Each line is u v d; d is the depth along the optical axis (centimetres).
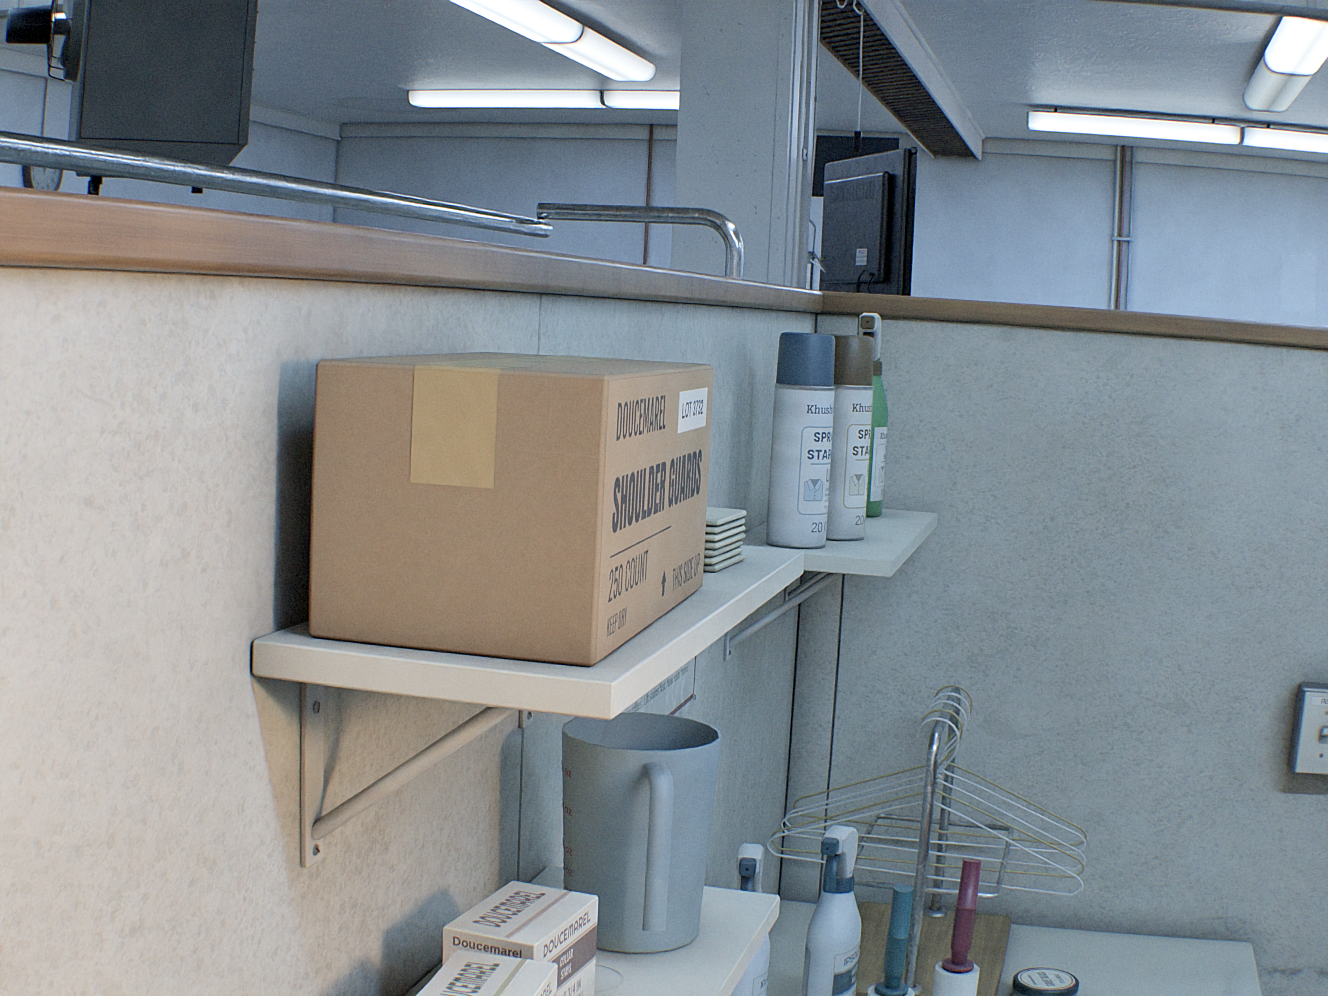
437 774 110.3
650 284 147.0
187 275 75.3
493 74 921.9
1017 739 233.3
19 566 64.3
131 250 68.4
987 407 230.4
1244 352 220.2
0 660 63.3
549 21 679.7
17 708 64.6
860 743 239.3
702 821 116.7
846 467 194.5
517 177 1175.0
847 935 190.4
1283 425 219.6
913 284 1109.9
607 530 82.1
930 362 231.9
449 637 83.1
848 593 237.9
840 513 195.0
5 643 63.6
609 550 82.7
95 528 69.6
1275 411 219.8
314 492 84.1
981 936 223.6
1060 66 766.3
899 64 720.0
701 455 103.1
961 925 187.3
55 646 67.1
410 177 1196.0
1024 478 229.9
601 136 1154.8
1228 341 220.7
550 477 81.2
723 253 468.2
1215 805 226.5
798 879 243.5
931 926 227.4
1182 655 226.1
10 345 62.6
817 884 242.8
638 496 87.8
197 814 79.6
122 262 68.0
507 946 97.4
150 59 384.8
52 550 66.5
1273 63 627.3
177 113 389.2
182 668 77.5
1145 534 226.1
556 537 81.4
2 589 63.2
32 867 65.9
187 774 78.5
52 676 67.0
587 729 122.6
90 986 70.3
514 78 936.0
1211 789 226.4
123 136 384.8
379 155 1200.8
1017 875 234.9
